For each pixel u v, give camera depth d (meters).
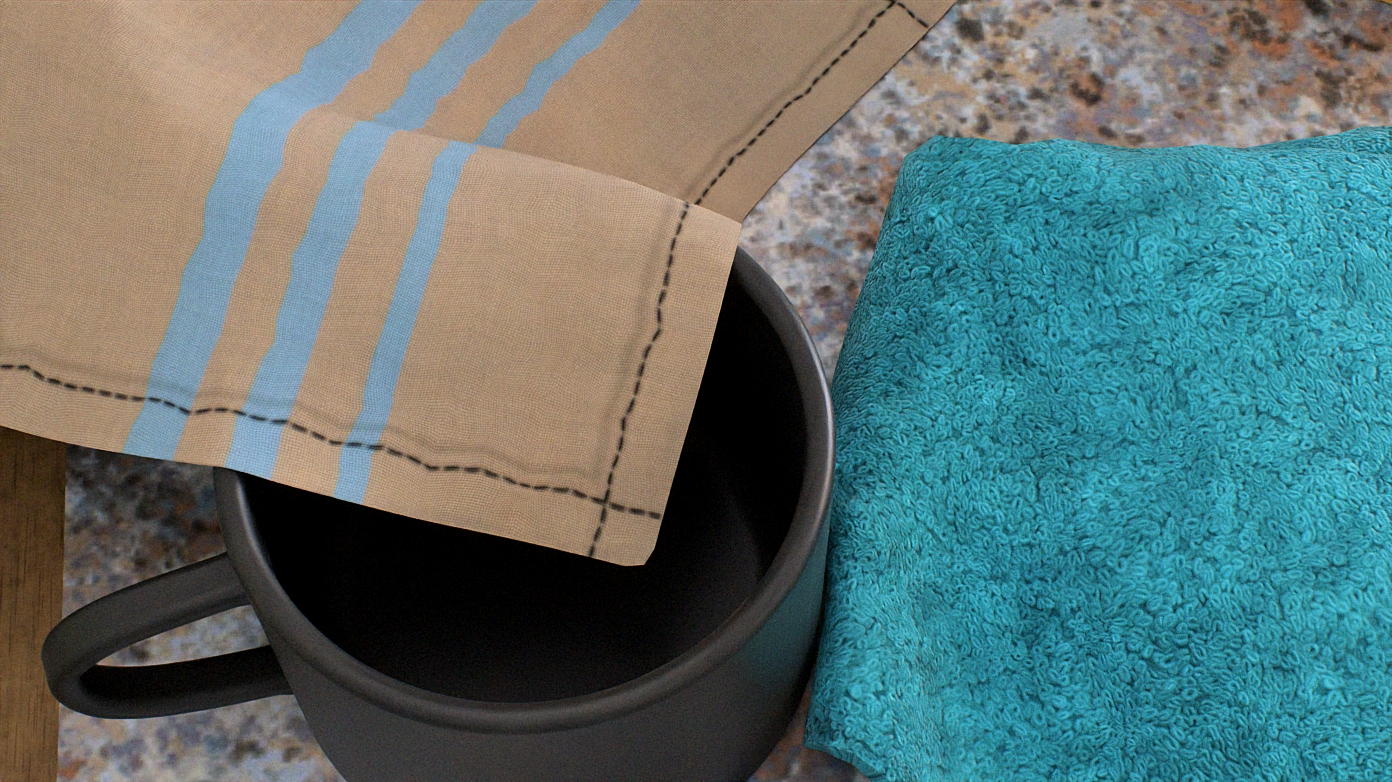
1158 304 0.380
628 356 0.346
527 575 0.392
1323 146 0.419
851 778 0.383
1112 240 0.382
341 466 0.337
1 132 0.358
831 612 0.374
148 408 0.339
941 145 0.394
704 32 0.446
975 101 0.445
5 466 0.413
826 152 0.440
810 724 0.368
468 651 0.386
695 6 0.446
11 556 0.405
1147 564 0.370
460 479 0.342
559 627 0.388
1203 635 0.366
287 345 0.341
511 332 0.345
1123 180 0.383
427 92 0.408
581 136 0.431
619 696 0.316
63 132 0.355
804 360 0.340
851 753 0.360
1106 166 0.385
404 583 0.392
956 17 0.455
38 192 0.355
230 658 0.372
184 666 0.368
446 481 0.341
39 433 0.343
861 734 0.361
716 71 0.446
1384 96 0.445
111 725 0.388
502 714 0.315
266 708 0.390
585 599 0.390
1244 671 0.364
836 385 0.403
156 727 0.388
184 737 0.387
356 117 0.377
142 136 0.353
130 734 0.388
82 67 0.357
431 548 0.395
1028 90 0.447
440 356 0.344
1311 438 0.370
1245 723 0.365
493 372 0.344
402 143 0.360
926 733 0.372
